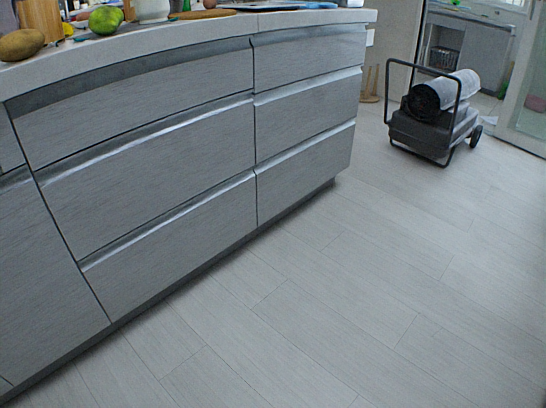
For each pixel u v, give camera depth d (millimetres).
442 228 1387
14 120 473
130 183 728
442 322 1008
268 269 1217
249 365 918
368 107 2542
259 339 988
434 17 3105
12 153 495
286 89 991
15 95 441
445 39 3486
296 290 1139
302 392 850
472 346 924
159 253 899
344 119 1312
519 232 1354
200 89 749
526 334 931
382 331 998
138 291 901
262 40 823
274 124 1008
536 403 732
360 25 1114
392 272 1195
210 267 1224
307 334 1000
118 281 828
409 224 1410
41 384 814
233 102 859
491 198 1572
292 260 1252
